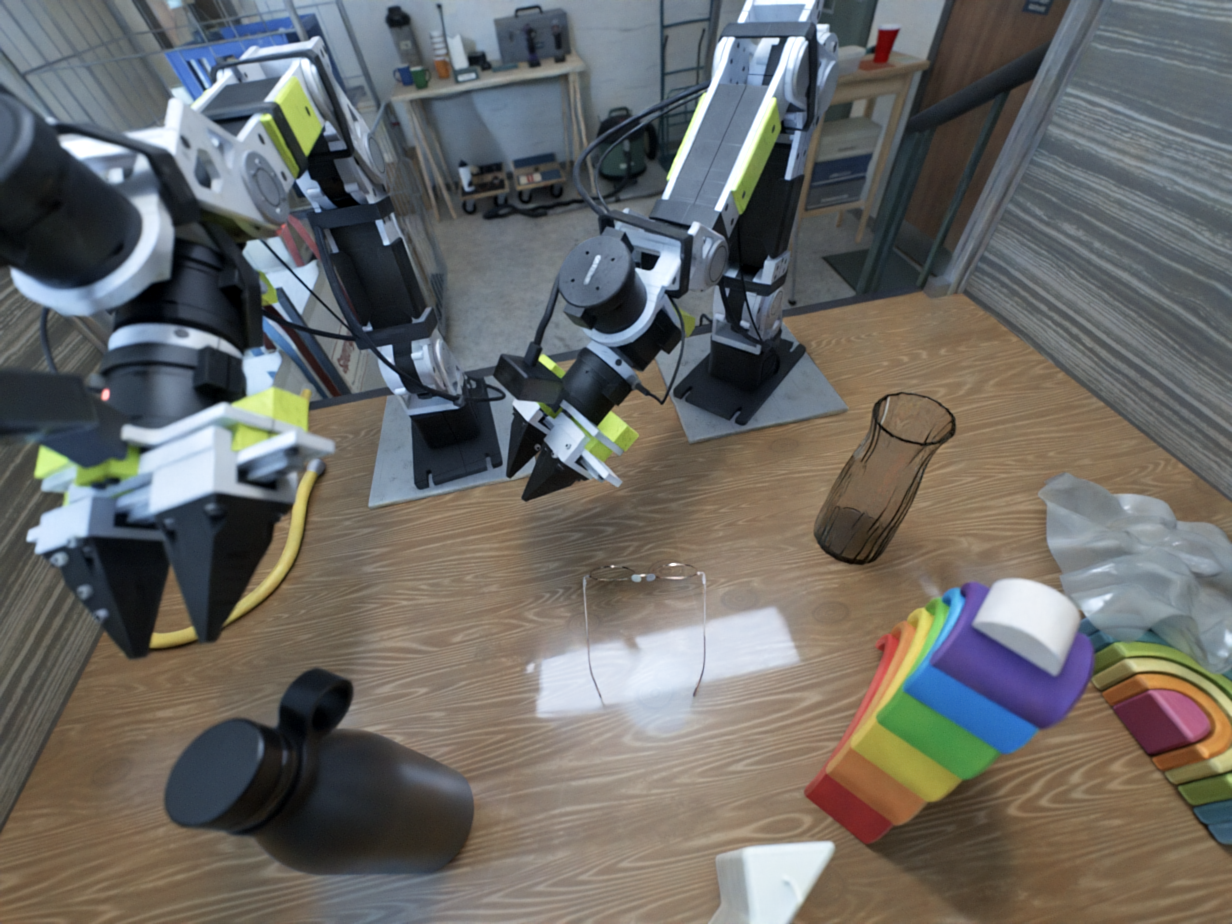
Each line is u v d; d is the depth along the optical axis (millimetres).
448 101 3451
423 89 2935
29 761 504
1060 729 439
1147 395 624
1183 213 554
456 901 404
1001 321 808
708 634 526
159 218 236
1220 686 406
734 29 438
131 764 500
